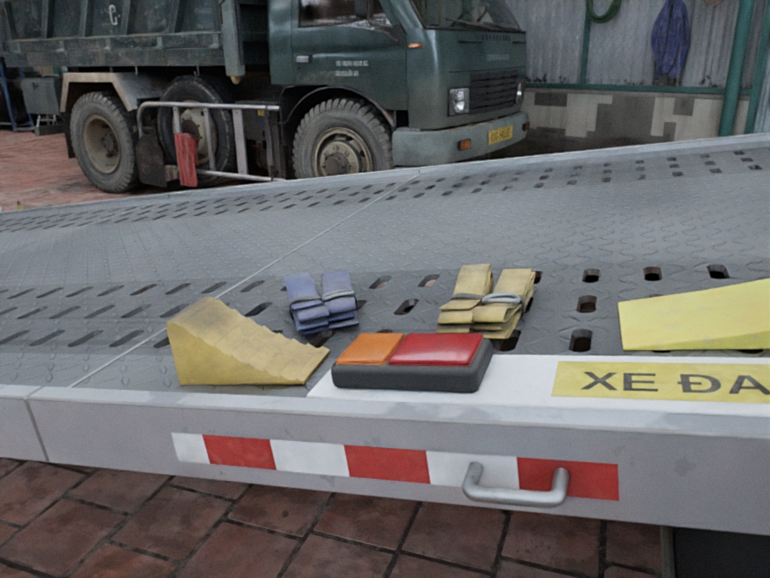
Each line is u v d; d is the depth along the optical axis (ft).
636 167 6.694
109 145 20.971
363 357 2.596
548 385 2.378
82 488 6.762
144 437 2.774
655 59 18.477
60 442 2.988
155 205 9.556
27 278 5.869
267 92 18.980
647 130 19.260
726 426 1.928
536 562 5.703
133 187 21.069
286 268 4.815
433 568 5.652
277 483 2.596
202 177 19.182
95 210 10.076
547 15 20.963
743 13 16.334
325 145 16.216
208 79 18.121
